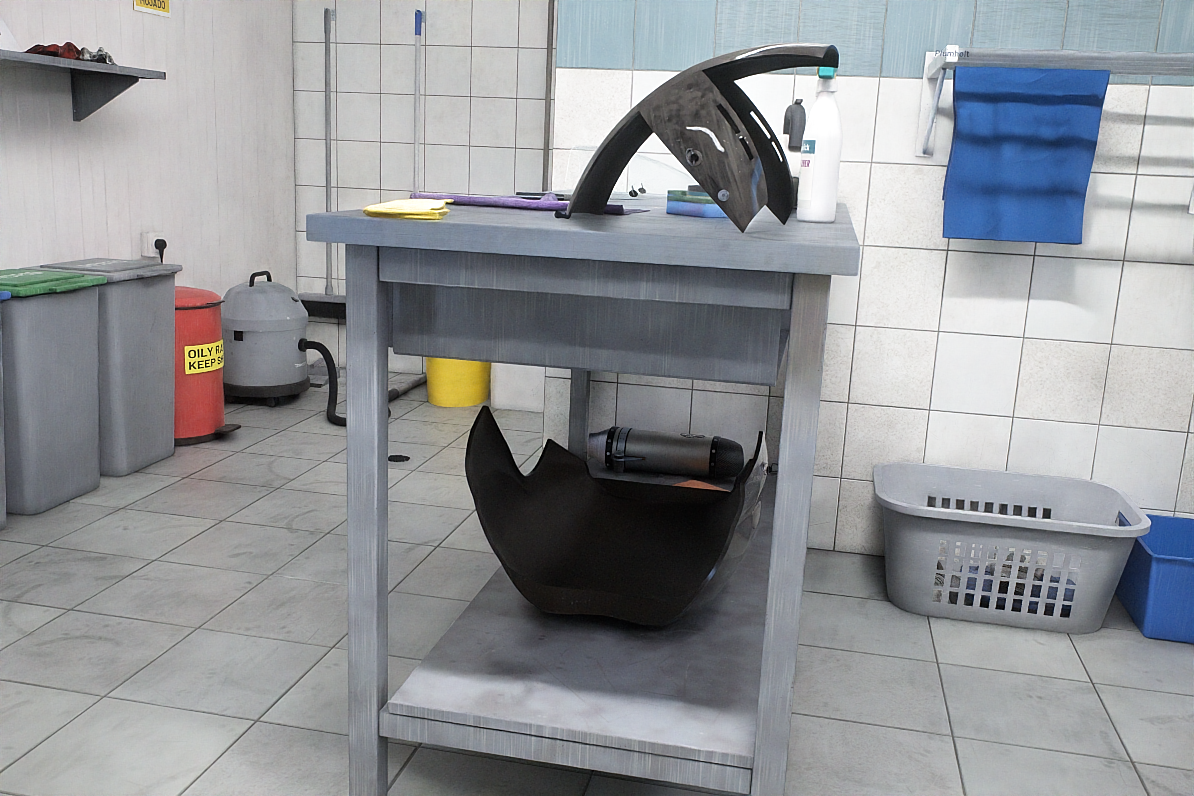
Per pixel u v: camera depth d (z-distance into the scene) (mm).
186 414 3528
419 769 1766
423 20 4474
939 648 2297
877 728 1959
